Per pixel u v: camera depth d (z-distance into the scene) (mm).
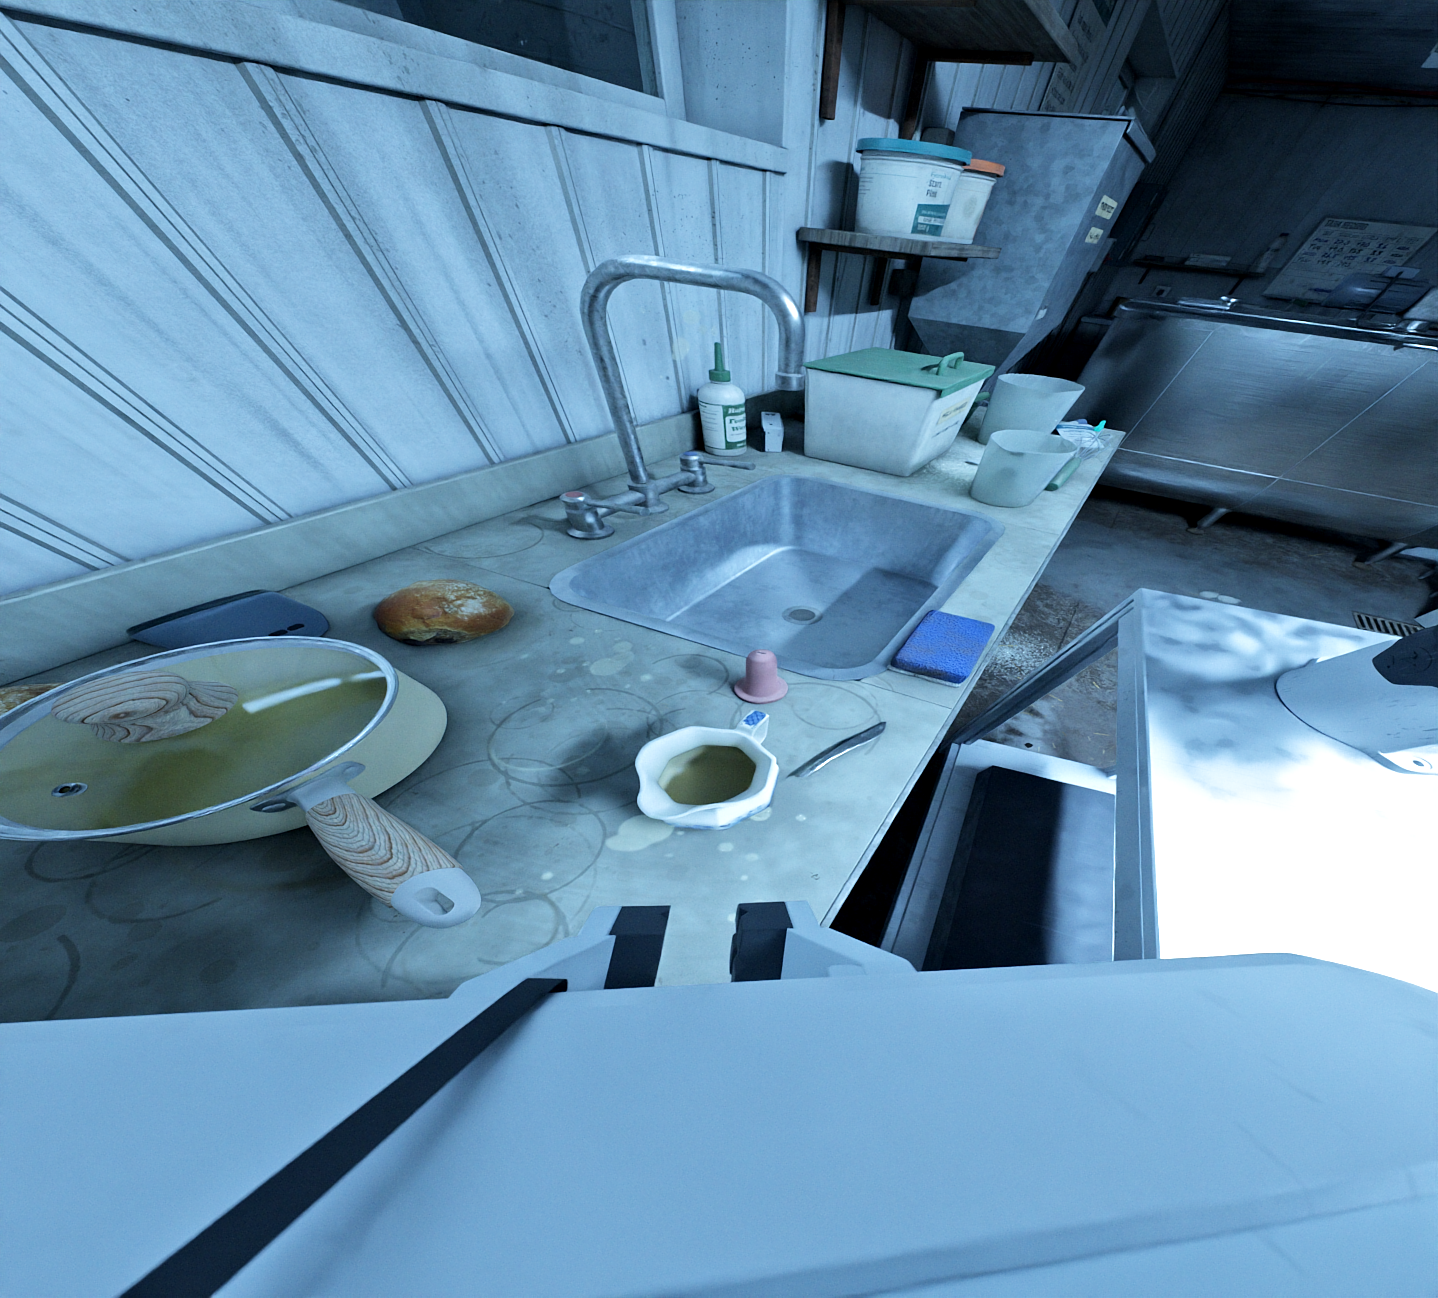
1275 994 69
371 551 544
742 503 764
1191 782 401
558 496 704
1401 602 2166
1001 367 1294
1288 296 3210
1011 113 851
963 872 879
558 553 593
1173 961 78
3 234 290
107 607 404
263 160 347
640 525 661
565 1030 55
